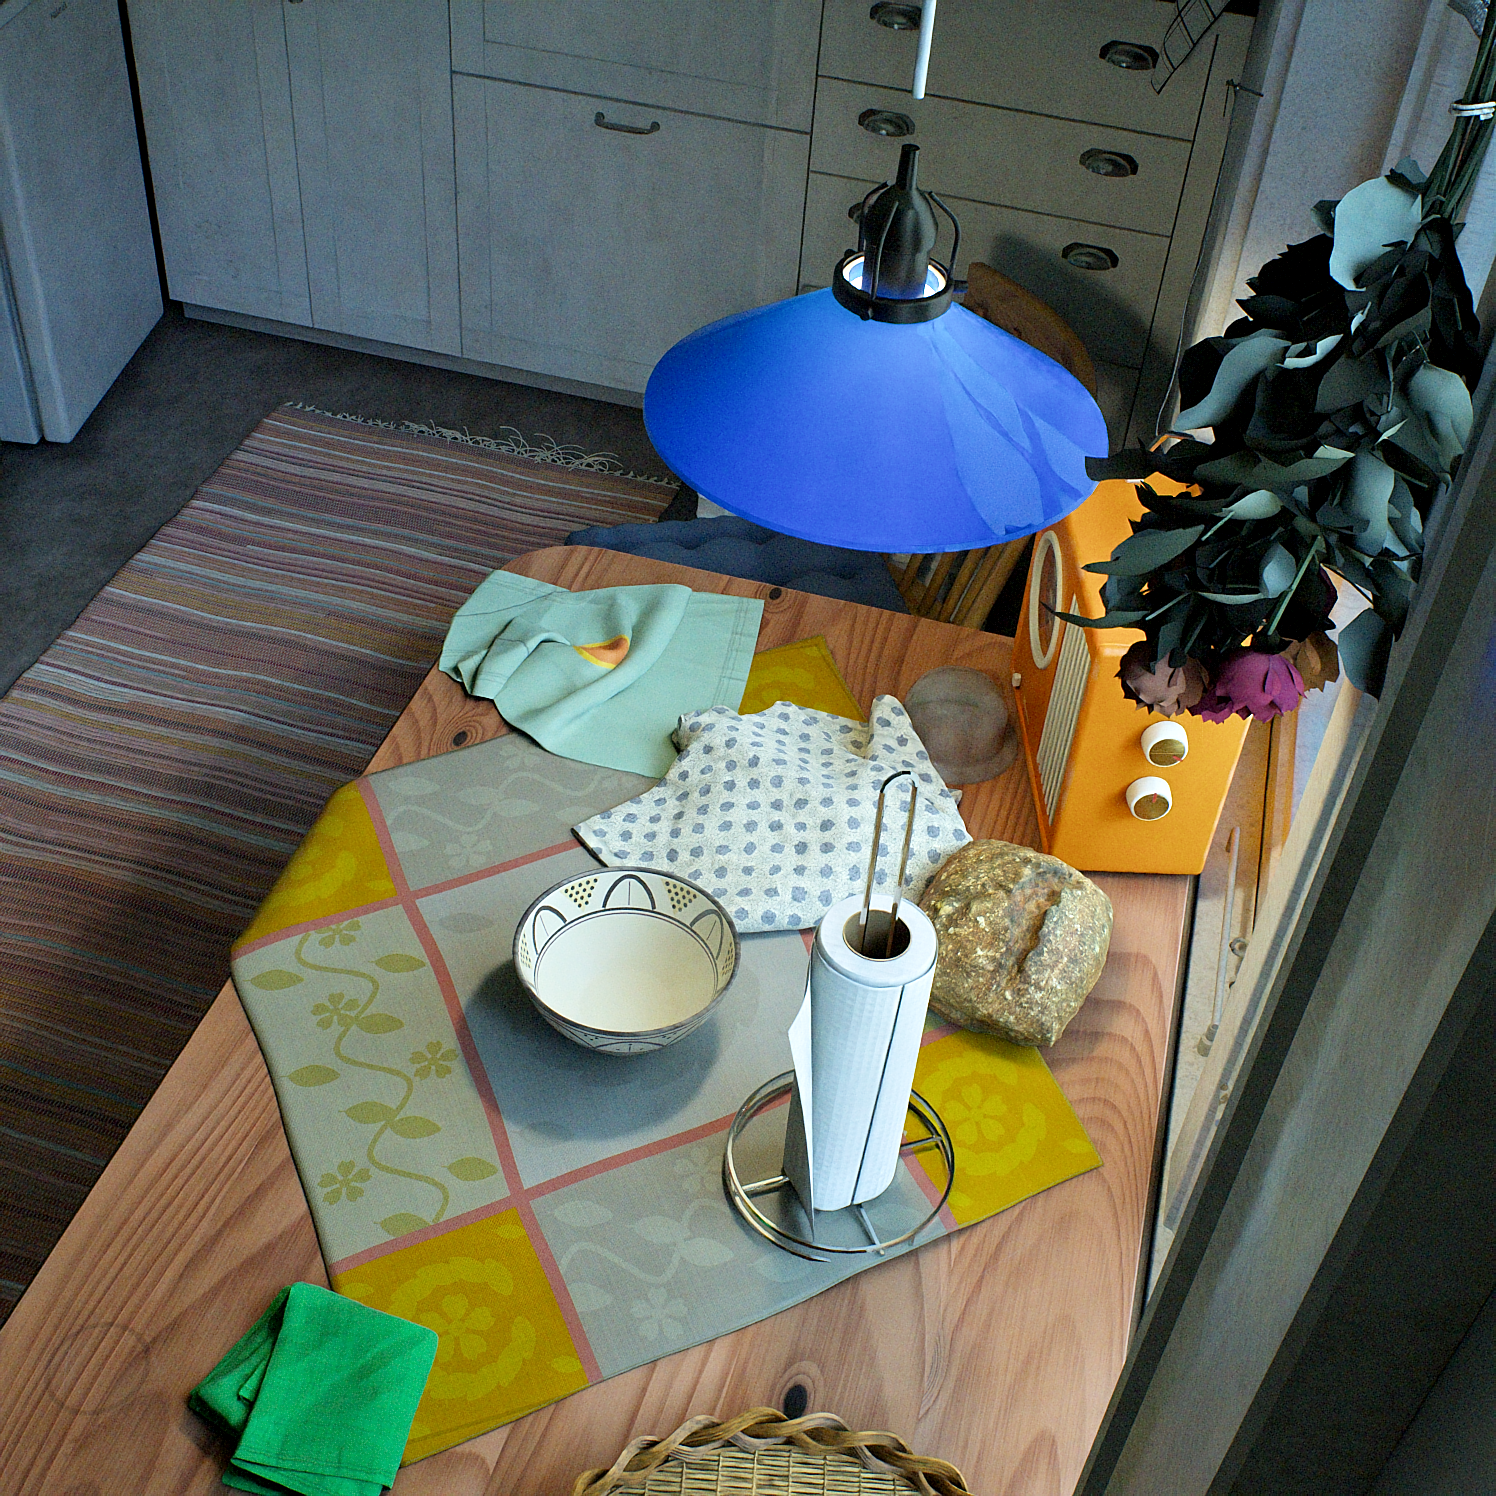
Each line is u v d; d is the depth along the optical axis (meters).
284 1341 1.099
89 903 2.374
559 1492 1.063
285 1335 1.101
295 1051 1.289
